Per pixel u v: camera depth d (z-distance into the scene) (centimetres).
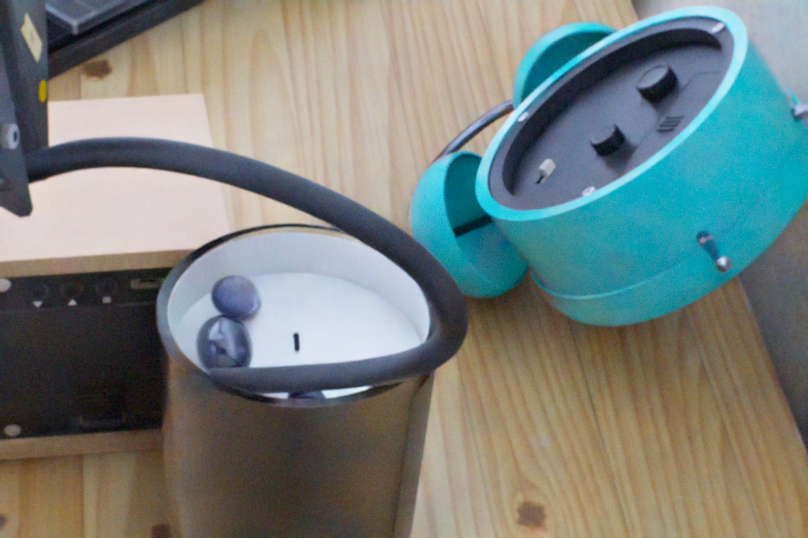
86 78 84.5
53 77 83.9
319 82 85.3
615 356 73.1
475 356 72.6
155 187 65.1
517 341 73.4
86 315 63.9
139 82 84.5
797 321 74.8
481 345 73.1
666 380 72.2
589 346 73.4
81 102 68.5
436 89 85.5
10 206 51.1
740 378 72.6
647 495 67.7
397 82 85.7
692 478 68.5
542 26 89.9
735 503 67.7
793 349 75.3
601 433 69.9
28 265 62.1
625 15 91.1
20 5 49.9
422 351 55.0
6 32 49.8
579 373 72.2
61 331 64.1
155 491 66.4
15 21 49.7
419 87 85.5
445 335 53.3
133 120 67.8
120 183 65.1
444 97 85.0
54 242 62.6
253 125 82.6
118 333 64.6
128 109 68.3
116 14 86.0
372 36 88.3
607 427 70.2
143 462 67.4
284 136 82.1
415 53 87.5
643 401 71.3
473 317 74.2
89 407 66.4
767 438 70.2
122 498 66.0
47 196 64.4
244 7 89.5
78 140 51.2
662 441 69.8
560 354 73.0
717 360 73.3
